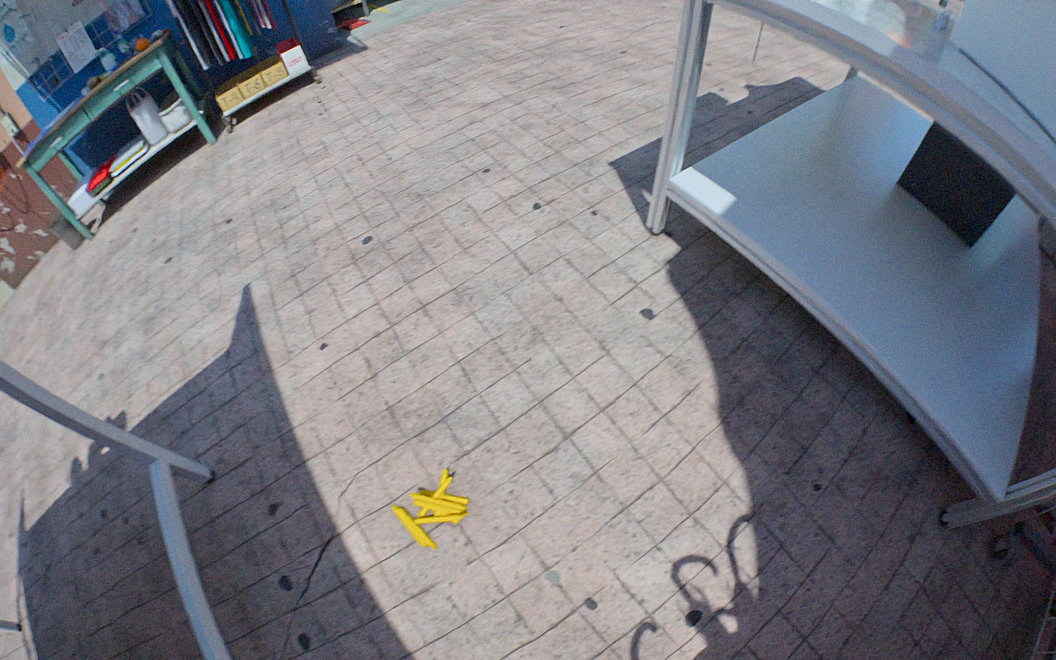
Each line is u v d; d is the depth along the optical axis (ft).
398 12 9.442
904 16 1.606
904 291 2.447
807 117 3.818
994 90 1.036
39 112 3.766
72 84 4.115
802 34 1.583
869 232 2.800
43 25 2.759
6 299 4.910
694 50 2.253
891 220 2.872
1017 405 1.747
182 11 4.180
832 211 2.950
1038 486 1.137
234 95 6.030
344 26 9.218
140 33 4.700
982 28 1.112
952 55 1.239
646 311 3.420
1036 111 0.906
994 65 1.124
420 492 2.687
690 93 2.564
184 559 1.786
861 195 3.061
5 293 5.086
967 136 1.098
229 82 6.392
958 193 2.538
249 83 6.084
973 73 1.121
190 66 6.050
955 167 2.449
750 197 3.067
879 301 2.422
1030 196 0.903
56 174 4.861
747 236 2.834
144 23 4.625
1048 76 0.741
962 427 1.795
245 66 6.983
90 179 4.943
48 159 3.662
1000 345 2.051
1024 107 1.002
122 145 5.907
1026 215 2.900
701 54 2.318
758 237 2.819
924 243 2.704
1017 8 0.770
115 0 3.784
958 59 1.218
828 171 3.256
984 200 2.292
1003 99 0.987
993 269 2.478
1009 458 1.561
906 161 3.394
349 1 9.328
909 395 2.064
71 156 4.982
